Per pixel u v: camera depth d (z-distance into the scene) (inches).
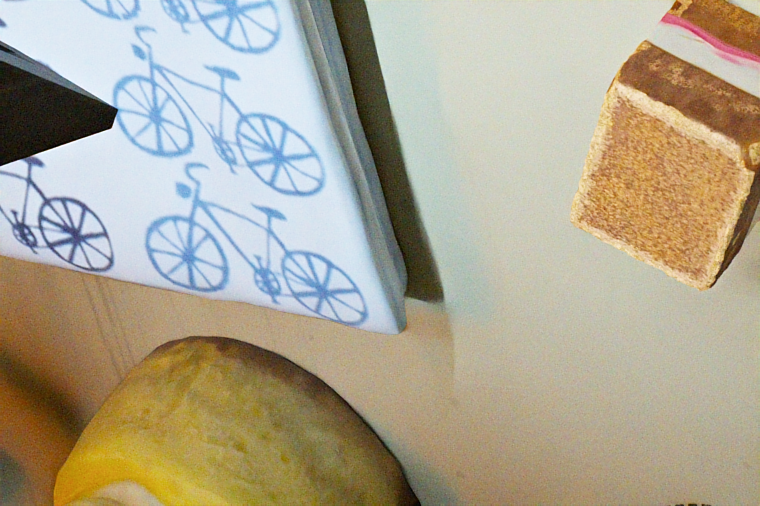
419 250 13.76
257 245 13.78
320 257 13.31
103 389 17.30
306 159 12.70
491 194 13.01
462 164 12.99
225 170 13.46
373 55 12.85
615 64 11.73
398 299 13.43
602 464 14.03
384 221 13.55
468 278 13.64
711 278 10.86
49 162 14.58
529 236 13.04
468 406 14.50
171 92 13.34
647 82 10.38
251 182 13.27
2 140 4.57
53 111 4.77
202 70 12.83
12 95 4.51
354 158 12.80
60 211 14.80
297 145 12.65
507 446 14.52
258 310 15.27
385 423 15.22
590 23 11.65
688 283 10.97
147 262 14.53
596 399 13.64
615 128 10.56
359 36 12.82
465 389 14.40
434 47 12.49
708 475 13.45
